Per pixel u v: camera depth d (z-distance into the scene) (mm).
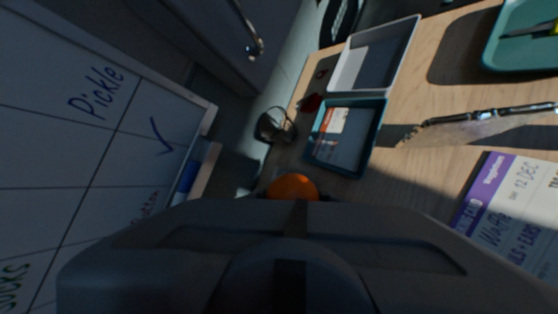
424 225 64
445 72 186
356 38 268
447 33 197
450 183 154
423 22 221
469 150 153
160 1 99
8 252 99
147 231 58
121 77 119
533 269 112
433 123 112
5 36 79
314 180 258
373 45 259
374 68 244
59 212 113
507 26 160
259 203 91
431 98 187
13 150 91
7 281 102
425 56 205
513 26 157
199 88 182
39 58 89
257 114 287
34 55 87
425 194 164
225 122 230
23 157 94
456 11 198
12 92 85
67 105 102
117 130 126
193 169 160
